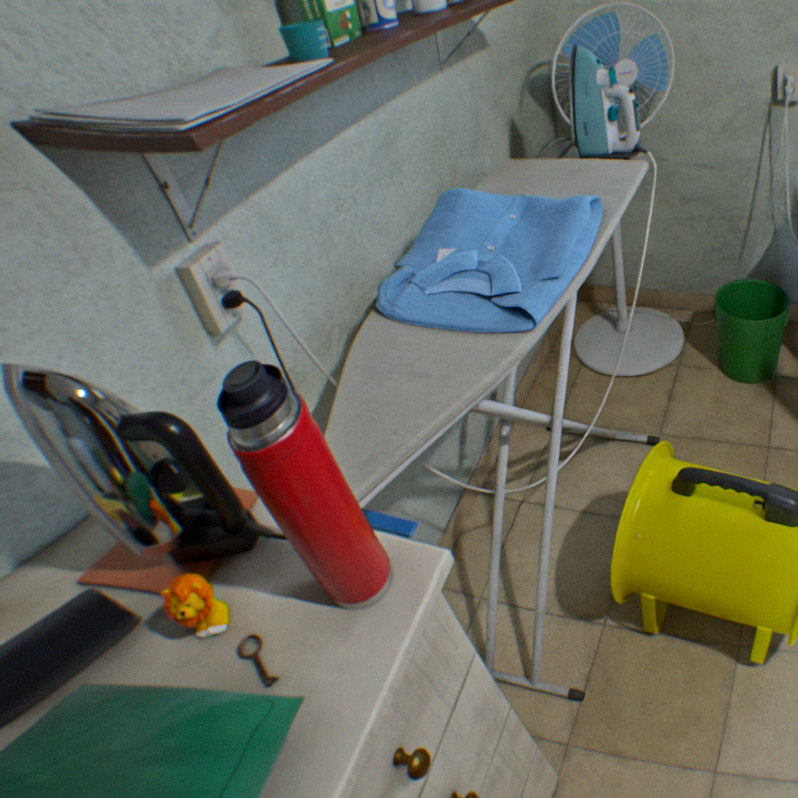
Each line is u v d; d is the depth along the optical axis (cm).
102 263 63.9
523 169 141.4
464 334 94.3
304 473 44.5
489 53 153.7
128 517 50.8
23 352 58.5
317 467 45.7
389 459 76.0
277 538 59.2
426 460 153.9
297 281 100.1
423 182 136.1
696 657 144.1
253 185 85.1
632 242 234.2
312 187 99.4
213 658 50.6
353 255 115.4
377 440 78.4
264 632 52.8
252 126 82.2
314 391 108.7
